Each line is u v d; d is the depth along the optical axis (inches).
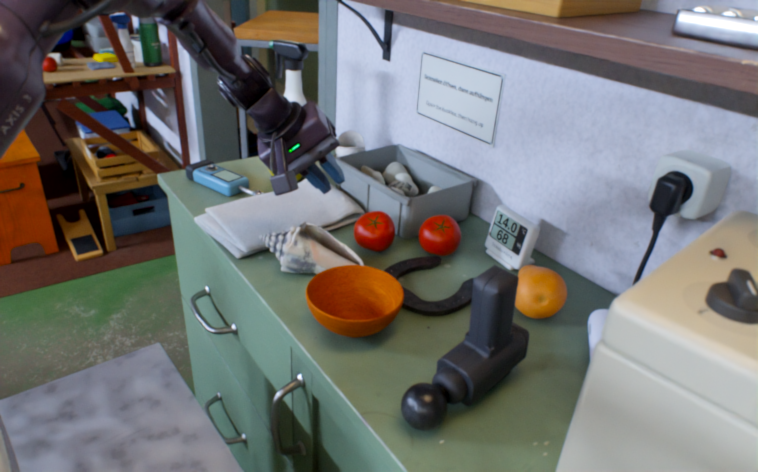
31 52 14.23
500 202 37.54
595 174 30.99
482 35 35.41
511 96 34.62
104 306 85.03
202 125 86.86
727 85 16.59
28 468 24.63
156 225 106.21
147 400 28.41
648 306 13.74
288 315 28.55
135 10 16.92
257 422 37.96
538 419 23.18
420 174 41.79
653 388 13.81
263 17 88.20
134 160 94.53
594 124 30.31
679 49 17.49
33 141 143.48
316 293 27.99
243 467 44.71
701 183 24.60
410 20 40.76
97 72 84.35
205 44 20.32
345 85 50.11
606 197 30.75
